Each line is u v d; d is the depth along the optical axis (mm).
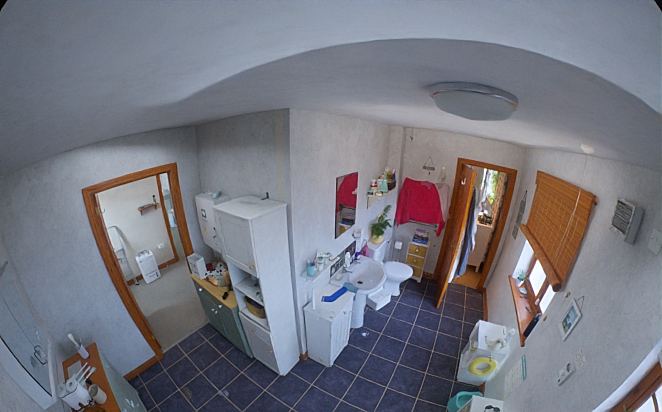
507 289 2091
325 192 1840
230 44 263
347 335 2304
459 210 2664
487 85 380
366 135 2297
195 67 334
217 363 1993
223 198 1809
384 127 2736
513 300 1741
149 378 1557
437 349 2239
